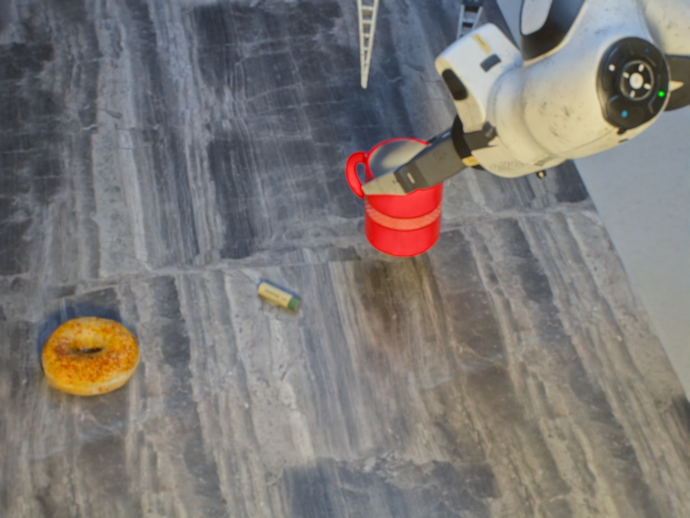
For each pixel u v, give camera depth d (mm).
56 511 1184
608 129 976
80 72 1641
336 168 1494
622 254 1384
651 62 975
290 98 1587
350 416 1246
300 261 1393
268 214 1446
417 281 1365
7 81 1635
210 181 1488
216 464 1213
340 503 1177
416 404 1252
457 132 1134
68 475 1212
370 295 1354
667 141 1507
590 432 1220
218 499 1186
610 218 1423
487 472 1194
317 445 1223
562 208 1432
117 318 1347
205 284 1375
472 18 1686
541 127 1014
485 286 1356
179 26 1701
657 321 1317
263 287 1349
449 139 1145
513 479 1188
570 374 1270
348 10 1710
